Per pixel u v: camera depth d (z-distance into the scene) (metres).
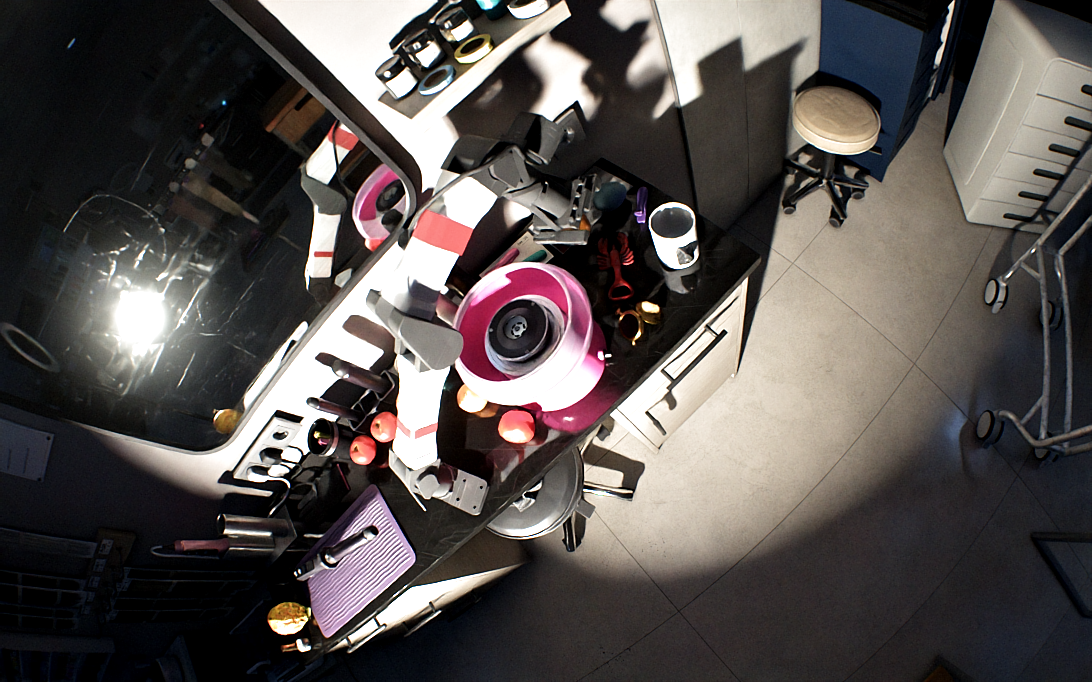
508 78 0.658
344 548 0.798
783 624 1.050
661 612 1.231
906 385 1.096
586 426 0.727
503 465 0.768
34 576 0.532
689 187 1.220
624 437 1.486
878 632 0.893
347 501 0.899
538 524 1.026
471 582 1.159
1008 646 0.615
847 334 1.242
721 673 1.073
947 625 0.778
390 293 0.502
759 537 1.183
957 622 0.762
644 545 1.333
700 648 1.134
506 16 0.500
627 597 1.294
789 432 1.245
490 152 0.453
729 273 0.700
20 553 0.508
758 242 1.485
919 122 1.267
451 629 1.504
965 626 0.740
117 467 0.639
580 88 0.754
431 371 0.576
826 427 1.193
